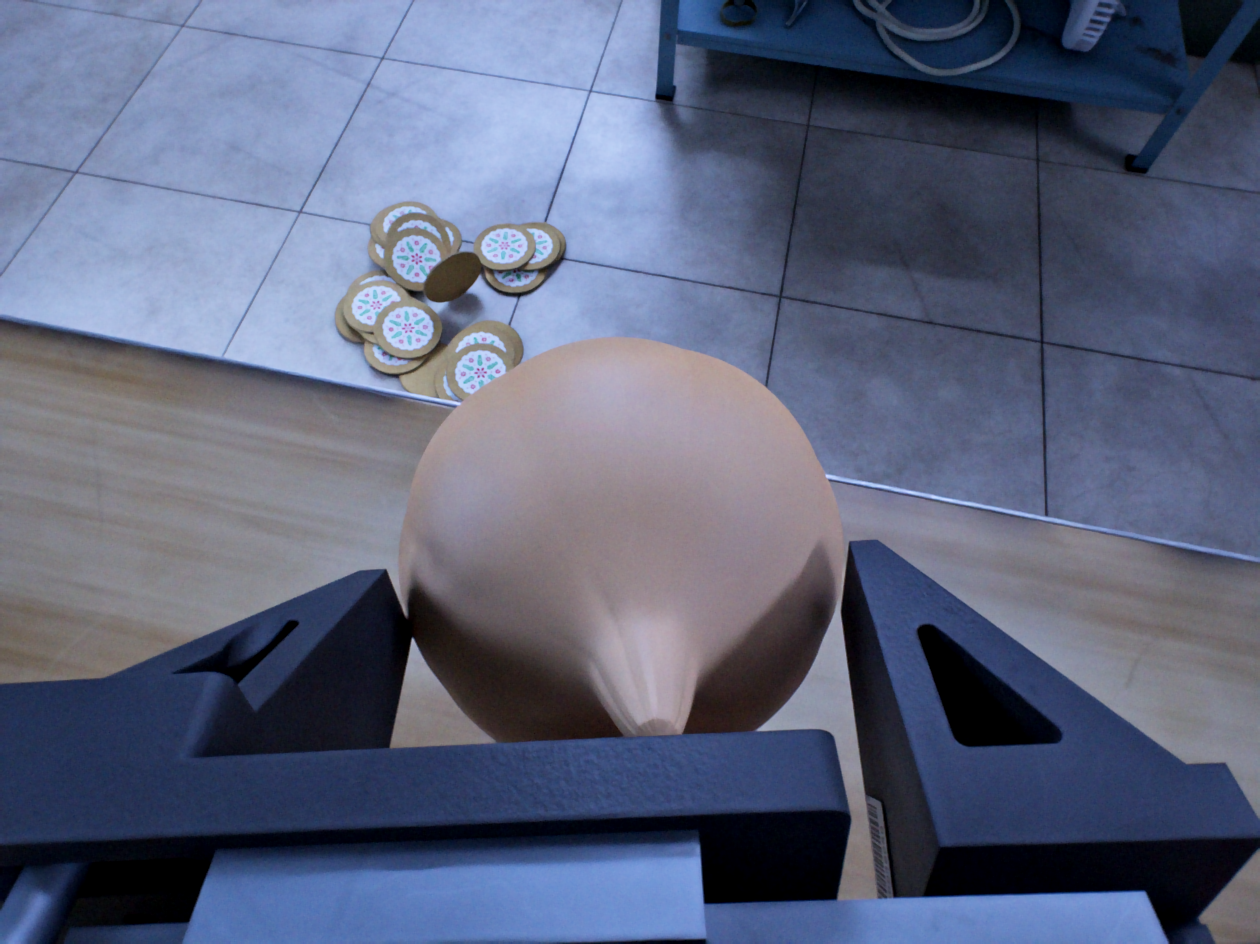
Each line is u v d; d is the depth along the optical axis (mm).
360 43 1612
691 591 113
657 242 1382
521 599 115
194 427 340
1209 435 1218
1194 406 1242
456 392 1215
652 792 68
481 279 1341
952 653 108
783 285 1343
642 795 68
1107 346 1292
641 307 1318
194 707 78
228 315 1302
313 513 322
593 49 1611
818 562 125
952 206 1427
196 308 1307
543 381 125
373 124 1507
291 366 1258
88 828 70
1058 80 1369
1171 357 1283
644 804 67
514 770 71
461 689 127
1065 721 97
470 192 1431
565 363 127
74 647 297
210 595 306
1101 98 1370
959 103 1549
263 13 1650
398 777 71
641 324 1303
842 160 1476
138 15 1642
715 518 115
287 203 1414
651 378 123
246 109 1521
